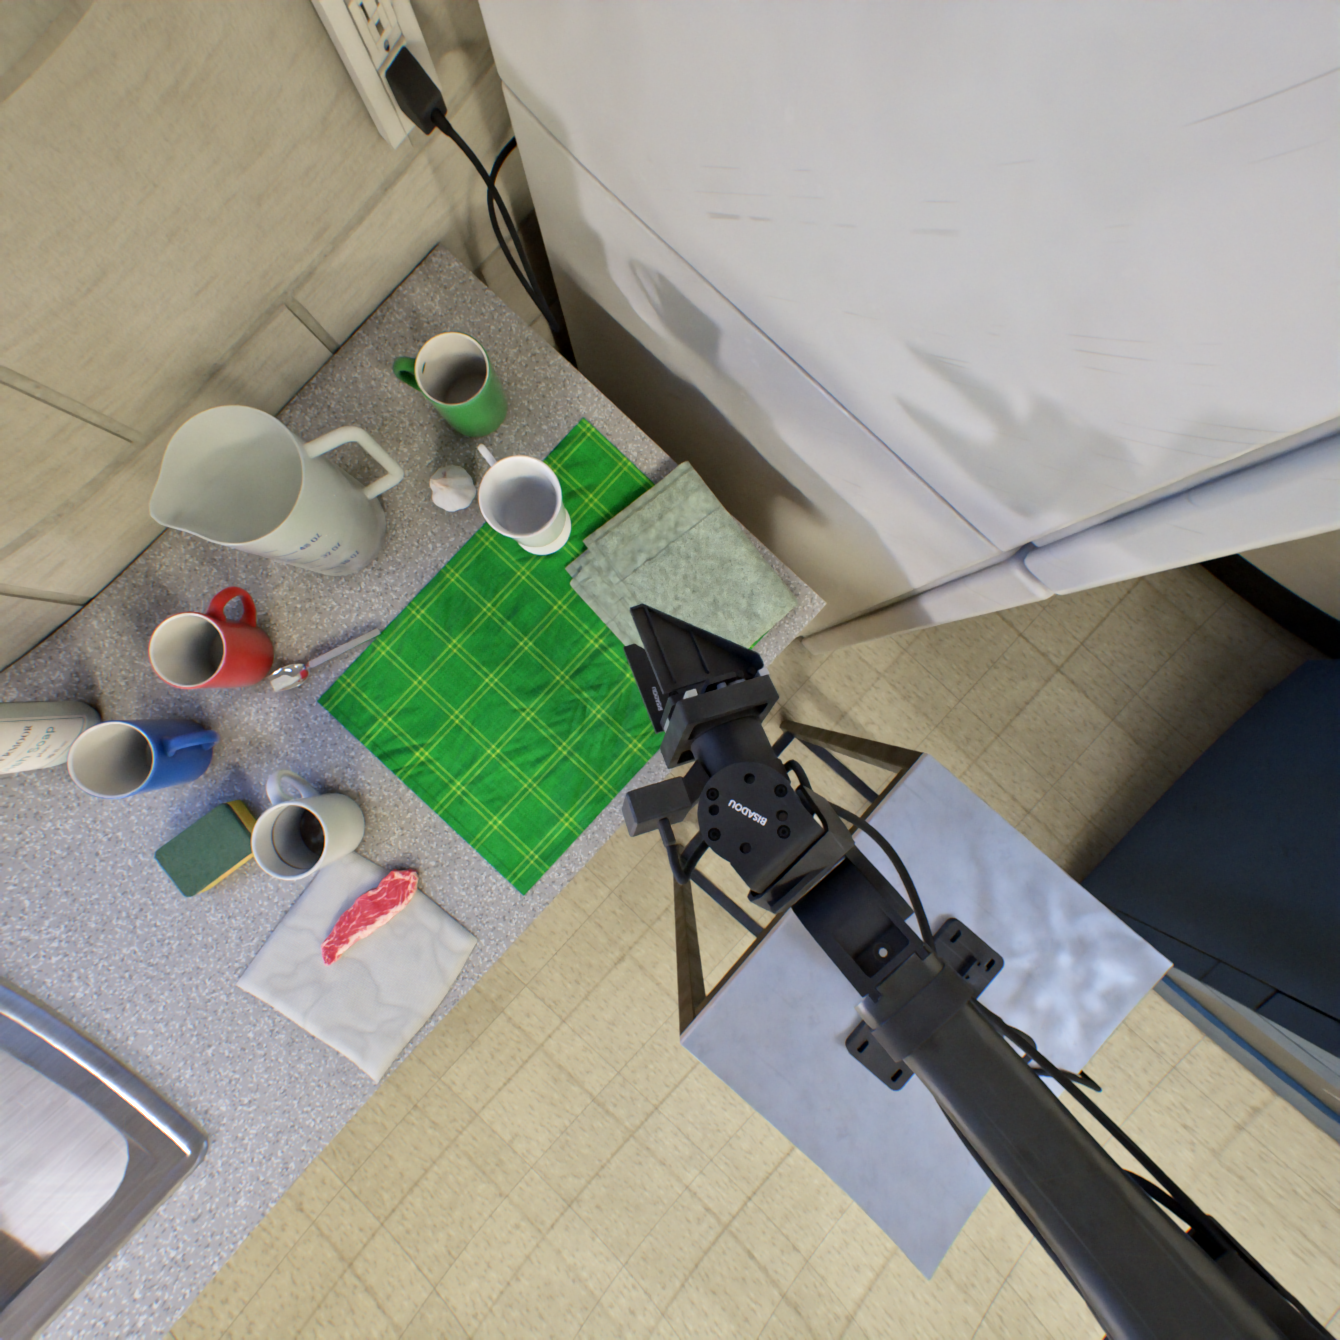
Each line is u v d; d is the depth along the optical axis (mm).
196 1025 816
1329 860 1281
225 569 829
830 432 718
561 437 832
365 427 833
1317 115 295
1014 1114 387
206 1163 813
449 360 785
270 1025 816
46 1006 816
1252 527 425
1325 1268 1706
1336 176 302
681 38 459
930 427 580
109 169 571
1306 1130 1711
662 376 951
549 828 820
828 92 404
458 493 793
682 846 1712
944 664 1735
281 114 620
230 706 825
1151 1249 362
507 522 784
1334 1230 1708
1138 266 352
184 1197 812
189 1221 812
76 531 749
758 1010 782
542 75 607
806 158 449
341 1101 814
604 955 1718
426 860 821
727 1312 1699
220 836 789
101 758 760
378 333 835
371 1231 1704
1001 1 325
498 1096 1710
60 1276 809
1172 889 1439
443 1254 1702
